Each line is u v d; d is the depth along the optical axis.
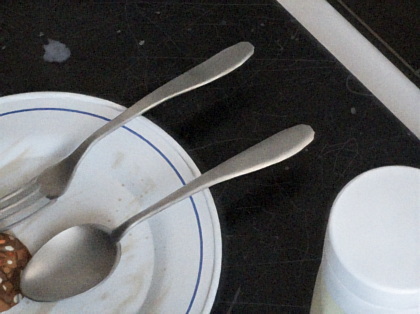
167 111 0.687
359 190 0.409
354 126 0.680
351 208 0.405
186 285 0.610
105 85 0.696
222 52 0.675
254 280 0.631
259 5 0.725
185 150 0.673
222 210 0.653
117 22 0.720
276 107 0.687
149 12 0.723
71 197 0.649
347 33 0.784
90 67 0.703
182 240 0.624
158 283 0.617
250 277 0.632
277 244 0.642
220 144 0.675
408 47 1.803
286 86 0.694
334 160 0.668
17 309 0.615
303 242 0.643
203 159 0.670
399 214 0.404
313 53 0.706
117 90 0.695
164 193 0.639
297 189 0.659
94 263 0.623
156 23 0.719
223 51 0.676
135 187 0.647
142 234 0.636
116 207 0.645
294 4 0.796
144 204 0.643
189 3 0.726
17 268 0.626
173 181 0.641
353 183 0.411
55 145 0.660
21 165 0.659
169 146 0.650
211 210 0.627
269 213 0.652
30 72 0.702
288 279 0.631
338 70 0.700
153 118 0.684
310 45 0.709
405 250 0.396
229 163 0.630
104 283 0.622
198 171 0.639
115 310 0.614
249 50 0.674
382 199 0.407
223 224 0.649
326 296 0.440
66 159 0.645
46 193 0.642
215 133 0.679
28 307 0.616
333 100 0.689
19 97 0.666
